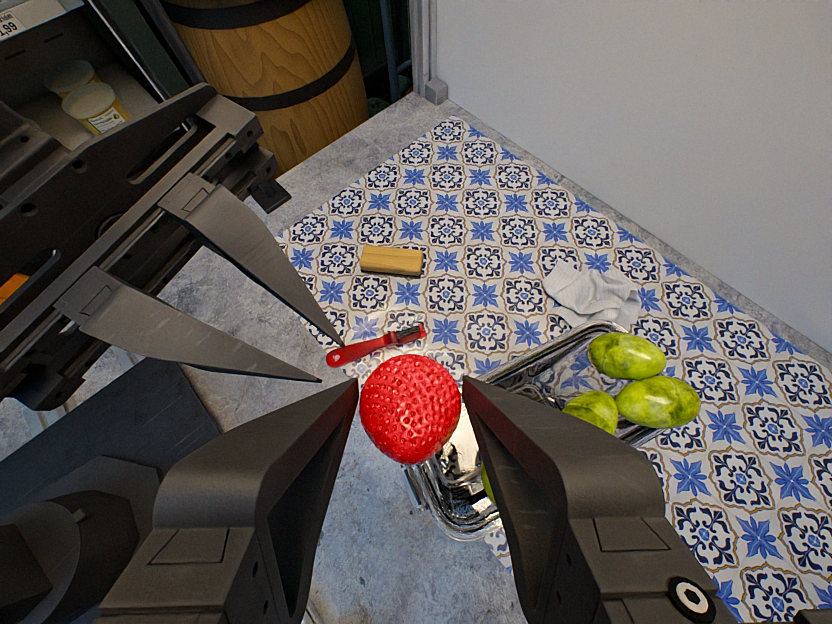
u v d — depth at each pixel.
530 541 0.090
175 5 0.820
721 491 0.461
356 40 1.631
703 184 0.512
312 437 0.091
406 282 0.609
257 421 0.090
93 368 0.568
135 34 0.552
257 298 0.609
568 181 0.690
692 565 0.057
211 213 0.129
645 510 0.065
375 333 0.573
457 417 0.134
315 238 0.656
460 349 0.556
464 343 0.560
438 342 0.562
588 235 0.635
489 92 0.701
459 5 0.626
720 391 0.513
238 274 0.631
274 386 0.544
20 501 0.449
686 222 0.568
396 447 0.115
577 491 0.065
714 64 0.418
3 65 0.875
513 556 0.094
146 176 0.147
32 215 0.119
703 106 0.452
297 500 0.098
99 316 0.113
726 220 0.520
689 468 0.474
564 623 0.067
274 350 0.568
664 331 0.555
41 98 0.948
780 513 0.448
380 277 0.616
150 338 0.117
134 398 0.498
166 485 0.064
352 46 1.085
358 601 0.429
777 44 0.370
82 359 0.142
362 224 0.665
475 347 0.556
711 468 0.471
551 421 0.088
